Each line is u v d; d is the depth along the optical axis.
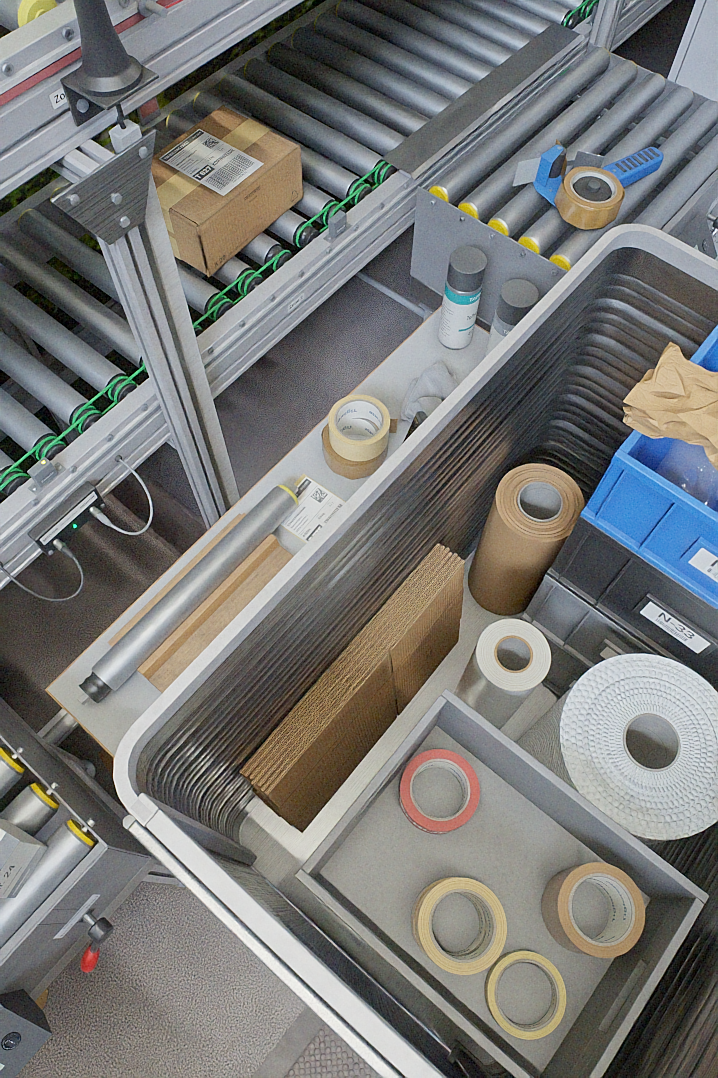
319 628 1.063
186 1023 1.502
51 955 1.011
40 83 0.751
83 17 0.694
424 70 1.578
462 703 0.999
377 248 1.502
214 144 1.294
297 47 1.648
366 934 0.879
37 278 1.313
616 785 1.044
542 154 1.366
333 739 1.284
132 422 1.216
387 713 1.488
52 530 1.174
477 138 1.560
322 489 1.332
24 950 0.904
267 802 1.273
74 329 1.774
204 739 0.947
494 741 0.994
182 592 1.180
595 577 1.173
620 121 1.513
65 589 1.911
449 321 1.405
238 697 0.951
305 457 1.361
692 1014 0.819
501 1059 0.824
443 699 1.001
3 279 1.449
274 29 1.736
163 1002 1.518
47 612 1.883
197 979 1.537
